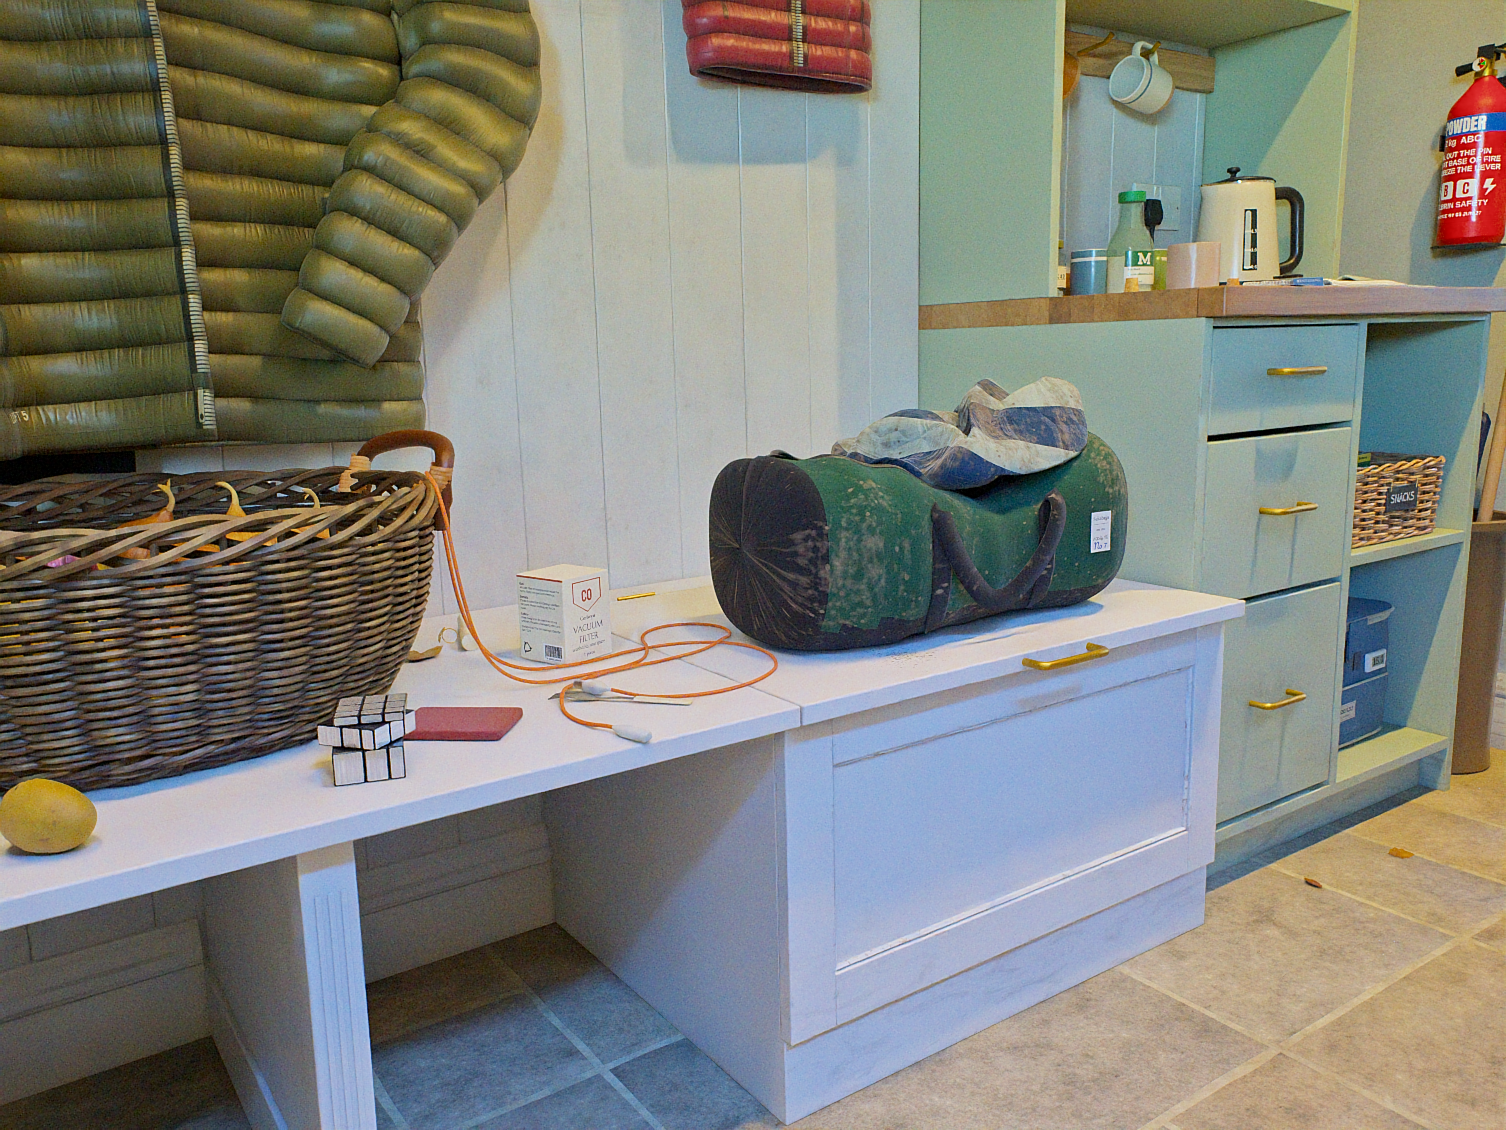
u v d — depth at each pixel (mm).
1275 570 1761
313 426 1397
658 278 1726
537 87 1489
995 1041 1426
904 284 1999
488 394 1601
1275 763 1832
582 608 1333
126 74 1192
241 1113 1332
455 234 1376
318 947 942
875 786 1286
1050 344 1800
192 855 851
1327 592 1853
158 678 948
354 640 1063
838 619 1301
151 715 956
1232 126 2350
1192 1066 1372
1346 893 1787
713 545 1426
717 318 1795
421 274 1356
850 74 1776
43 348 1215
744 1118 1296
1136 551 1716
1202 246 1854
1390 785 2146
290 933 1044
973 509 1377
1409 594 2177
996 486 1544
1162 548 1679
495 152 1420
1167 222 2359
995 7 1811
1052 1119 1284
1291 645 1814
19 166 1183
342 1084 971
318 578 1016
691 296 1763
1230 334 1619
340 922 951
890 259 1974
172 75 1248
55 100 1192
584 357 1676
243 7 1291
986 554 1381
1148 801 1579
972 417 1425
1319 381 1760
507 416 1621
